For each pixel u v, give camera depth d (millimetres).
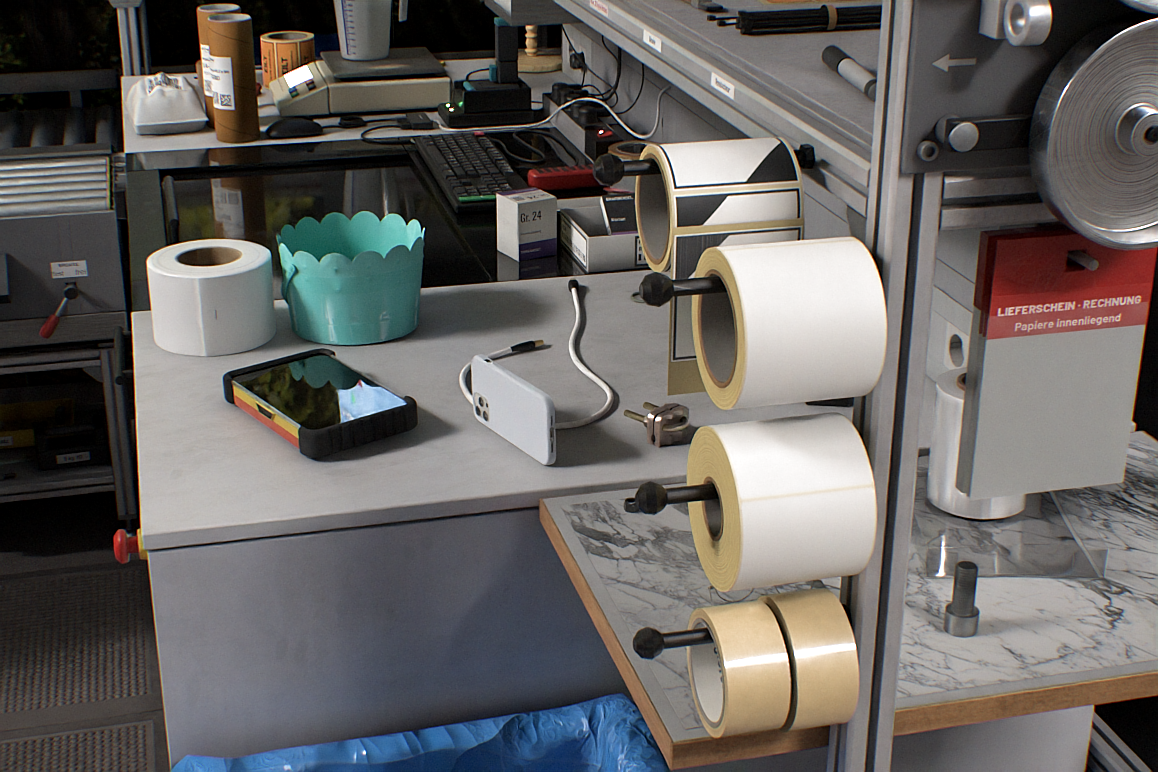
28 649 3347
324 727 1793
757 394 1152
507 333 2171
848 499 1192
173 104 3129
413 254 2128
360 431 1823
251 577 1705
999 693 1412
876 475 1234
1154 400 2191
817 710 1263
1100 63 1109
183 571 1683
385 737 1764
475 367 1881
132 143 3076
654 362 2078
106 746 3039
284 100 3261
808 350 1137
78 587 3578
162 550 1672
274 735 1781
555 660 1835
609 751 1764
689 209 1225
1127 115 1126
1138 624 1514
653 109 3031
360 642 1765
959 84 1126
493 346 2128
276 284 2349
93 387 4626
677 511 1721
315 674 1766
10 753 3020
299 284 2109
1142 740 2292
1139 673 1440
